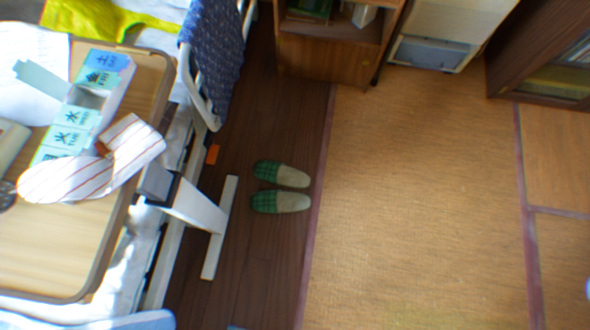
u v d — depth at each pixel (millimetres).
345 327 1064
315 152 1278
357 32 1105
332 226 1179
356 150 1289
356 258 1143
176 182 595
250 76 1390
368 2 928
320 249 1148
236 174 1137
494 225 1203
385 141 1309
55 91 431
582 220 1223
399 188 1241
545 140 1337
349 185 1237
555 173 1286
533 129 1353
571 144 1335
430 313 1089
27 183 395
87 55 502
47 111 464
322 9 1082
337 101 1365
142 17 970
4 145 415
